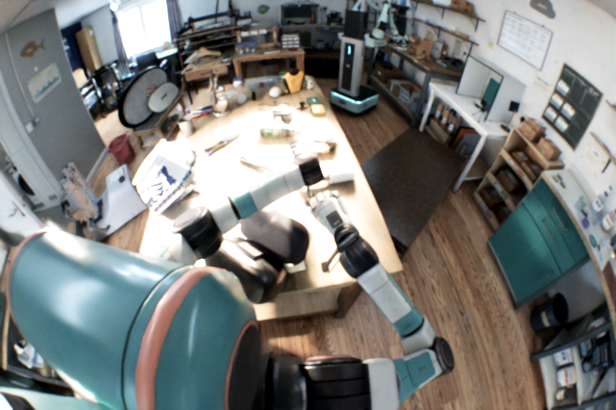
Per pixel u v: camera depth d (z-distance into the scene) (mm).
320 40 4247
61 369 59
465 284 1490
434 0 2040
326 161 1000
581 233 709
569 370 633
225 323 101
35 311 66
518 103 1350
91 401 58
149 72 2205
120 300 84
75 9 1305
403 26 2939
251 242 629
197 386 74
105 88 3244
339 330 1344
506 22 1200
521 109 1483
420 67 2153
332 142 1010
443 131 2182
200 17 3193
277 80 1601
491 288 1445
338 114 2914
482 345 1180
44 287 76
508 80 1278
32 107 1011
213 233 485
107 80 3519
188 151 741
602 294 665
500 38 1382
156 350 70
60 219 1816
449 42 2159
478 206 1965
